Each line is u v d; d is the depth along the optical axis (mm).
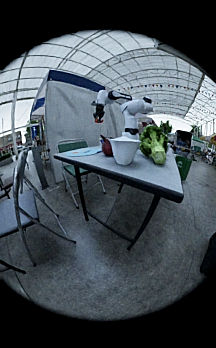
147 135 316
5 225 217
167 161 306
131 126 584
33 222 324
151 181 163
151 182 159
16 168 201
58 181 1518
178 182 153
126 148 214
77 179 595
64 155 413
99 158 326
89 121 1617
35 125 4826
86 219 797
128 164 259
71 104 1156
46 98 822
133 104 476
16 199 214
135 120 560
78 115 1364
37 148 1083
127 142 200
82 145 1107
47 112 950
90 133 1759
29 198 460
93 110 1570
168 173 197
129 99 598
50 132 1128
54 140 1232
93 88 1331
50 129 1108
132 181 181
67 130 1324
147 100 585
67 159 347
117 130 2385
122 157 234
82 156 367
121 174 199
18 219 224
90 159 316
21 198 446
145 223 335
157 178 174
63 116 1160
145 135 313
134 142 200
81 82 1072
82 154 394
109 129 2160
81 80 1044
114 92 514
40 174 1239
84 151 467
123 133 227
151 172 204
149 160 306
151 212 298
